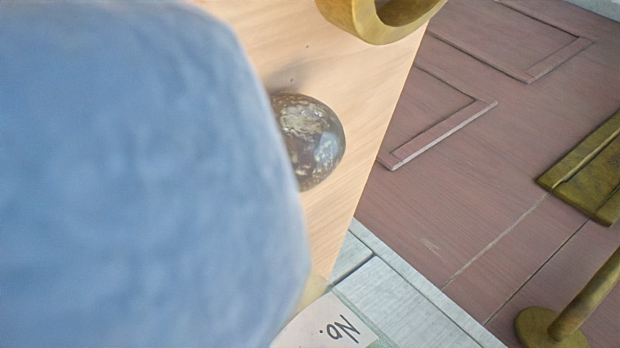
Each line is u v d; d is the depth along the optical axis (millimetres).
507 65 867
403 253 568
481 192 645
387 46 222
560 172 669
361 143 261
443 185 651
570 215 624
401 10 198
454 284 541
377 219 603
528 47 928
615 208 626
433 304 490
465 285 541
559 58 894
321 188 261
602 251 584
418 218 607
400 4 200
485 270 556
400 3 200
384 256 526
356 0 156
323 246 310
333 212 289
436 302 489
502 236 593
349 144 253
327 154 171
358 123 246
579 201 632
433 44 919
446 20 991
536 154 706
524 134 738
